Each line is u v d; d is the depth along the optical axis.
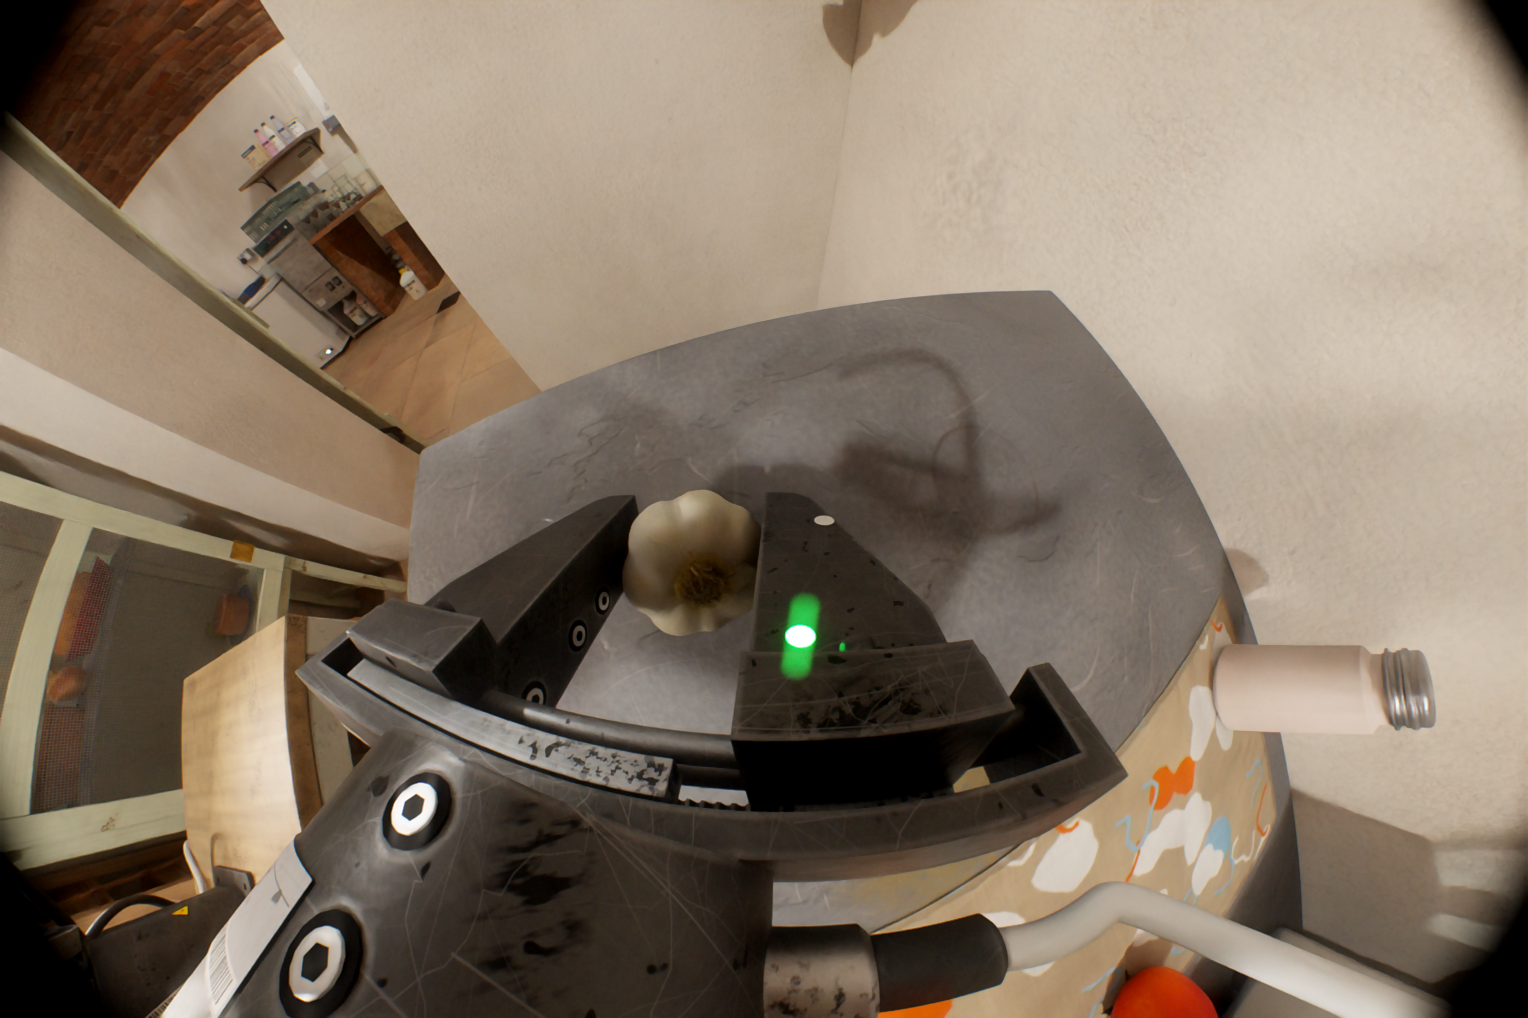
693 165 0.370
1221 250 0.083
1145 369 0.169
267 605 0.318
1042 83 0.124
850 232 0.494
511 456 0.140
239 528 0.318
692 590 0.090
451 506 0.128
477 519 0.126
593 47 0.181
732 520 0.095
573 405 0.152
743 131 0.342
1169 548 0.128
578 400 0.153
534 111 0.217
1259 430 0.095
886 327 0.179
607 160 0.316
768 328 0.175
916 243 0.369
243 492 0.284
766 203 0.468
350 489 0.574
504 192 0.285
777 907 0.071
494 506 0.129
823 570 0.068
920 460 0.145
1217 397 0.119
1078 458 0.150
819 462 0.142
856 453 0.145
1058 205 0.179
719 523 0.092
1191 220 0.092
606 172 0.331
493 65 0.149
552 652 0.060
